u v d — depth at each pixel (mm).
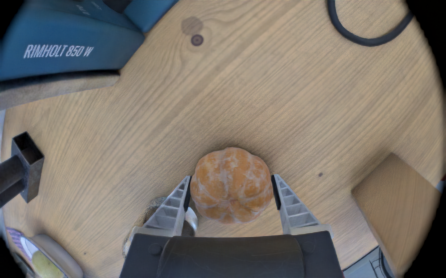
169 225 126
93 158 188
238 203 135
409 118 133
